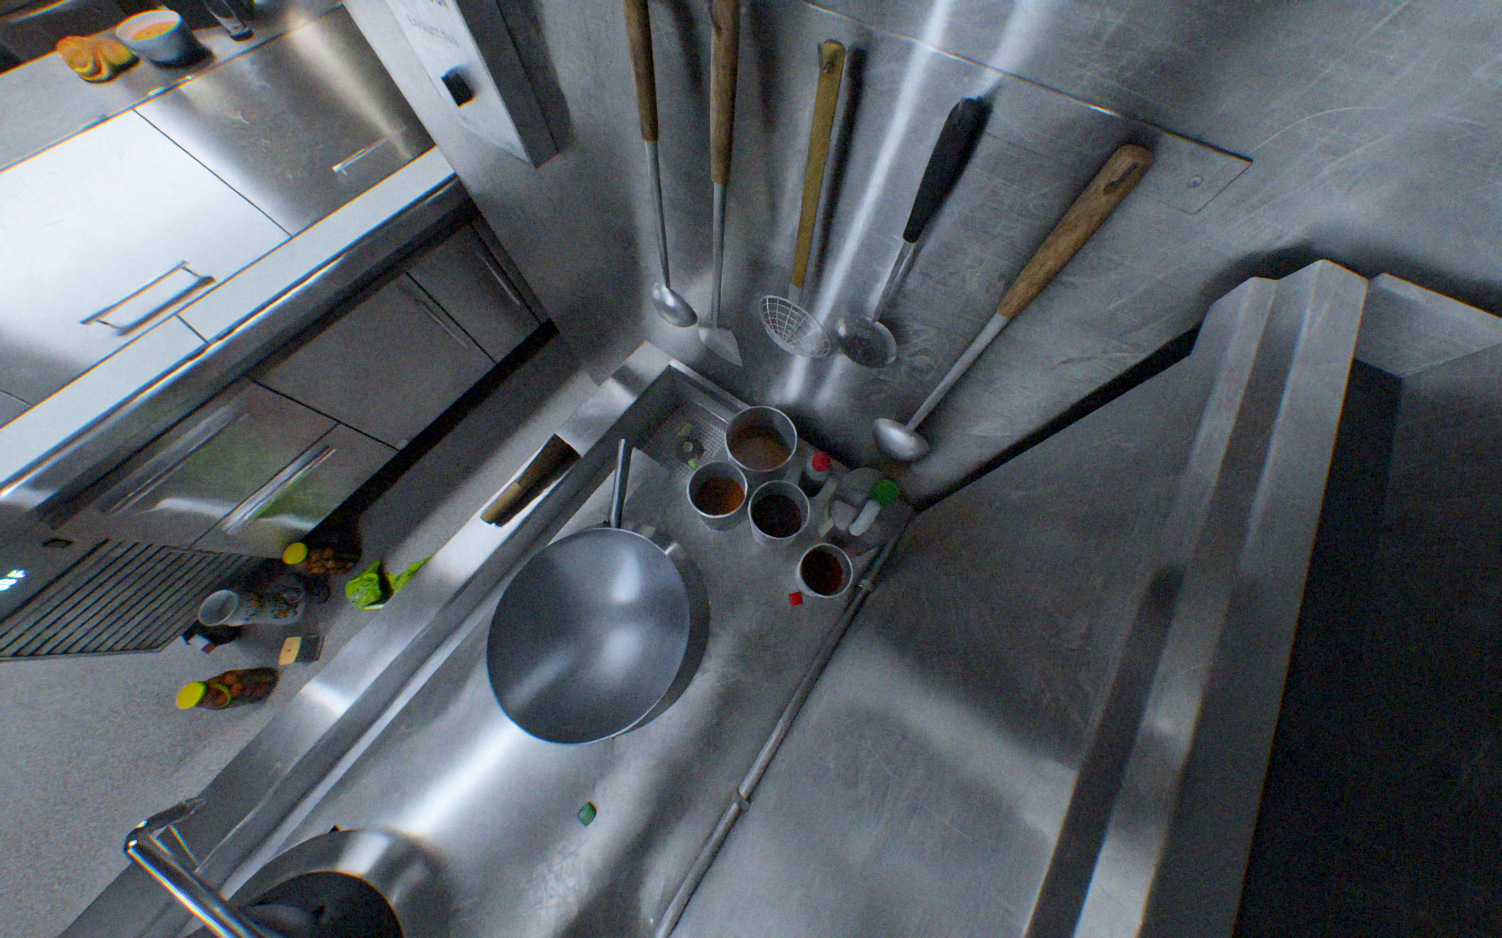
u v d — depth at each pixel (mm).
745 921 485
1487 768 171
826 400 853
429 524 1788
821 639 894
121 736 1498
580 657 858
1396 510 249
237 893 733
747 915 489
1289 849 194
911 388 667
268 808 774
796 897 414
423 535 1770
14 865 1364
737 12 365
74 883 1348
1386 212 264
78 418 948
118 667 1582
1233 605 196
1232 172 286
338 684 817
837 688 707
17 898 1334
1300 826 198
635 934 719
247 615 1459
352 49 1197
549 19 528
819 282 606
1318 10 226
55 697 1544
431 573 896
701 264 744
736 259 676
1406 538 237
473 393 2030
